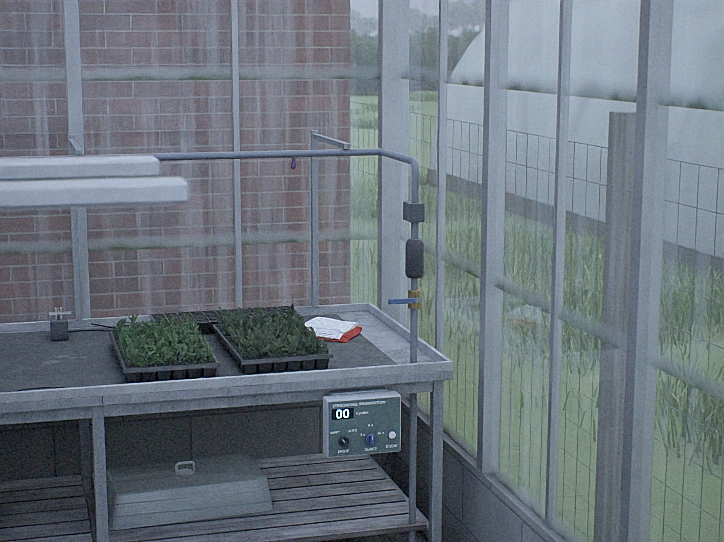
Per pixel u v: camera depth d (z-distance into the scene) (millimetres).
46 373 3973
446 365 4018
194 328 4211
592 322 8221
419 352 4260
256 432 4910
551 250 10568
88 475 4673
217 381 3823
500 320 4025
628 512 3122
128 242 5846
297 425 4951
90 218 5780
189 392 3806
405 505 4349
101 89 5693
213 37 5786
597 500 4109
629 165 3883
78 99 4509
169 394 3790
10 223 5689
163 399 3788
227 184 5924
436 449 4093
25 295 5763
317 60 5935
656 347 3058
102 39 5656
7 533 4100
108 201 1696
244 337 4103
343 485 4543
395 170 4886
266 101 5904
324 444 3925
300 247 6073
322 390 3956
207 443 4864
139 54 5711
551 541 3588
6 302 5745
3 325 4544
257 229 6000
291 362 3998
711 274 9705
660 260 3019
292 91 5929
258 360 3955
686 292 8686
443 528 4509
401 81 4829
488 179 3930
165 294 5936
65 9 4443
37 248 5740
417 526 4175
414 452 4138
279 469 4711
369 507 4330
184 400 3841
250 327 4286
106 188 1692
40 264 5756
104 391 3735
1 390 3782
